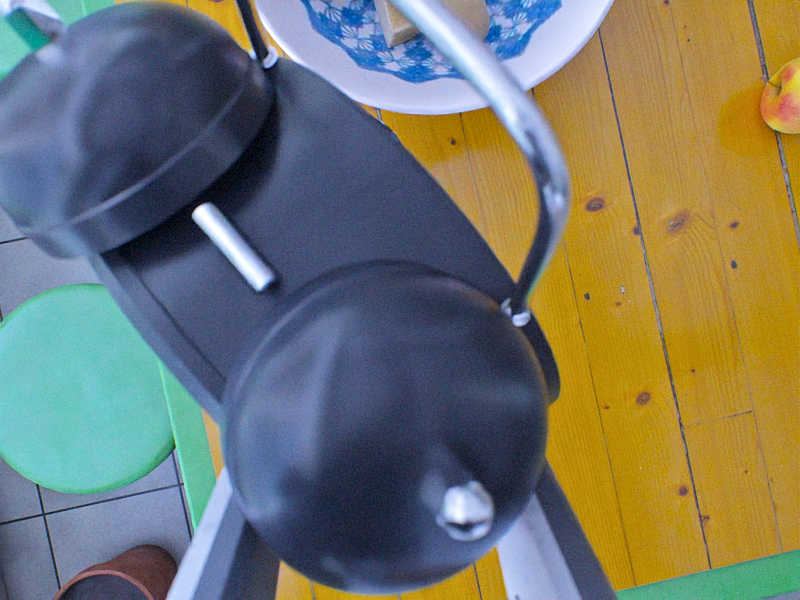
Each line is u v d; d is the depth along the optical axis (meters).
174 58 0.084
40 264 1.212
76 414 0.777
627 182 0.489
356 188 0.094
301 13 0.433
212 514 0.090
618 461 0.488
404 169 0.095
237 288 0.090
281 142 0.098
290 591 0.480
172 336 0.087
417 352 0.071
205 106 0.086
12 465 0.771
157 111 0.082
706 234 0.491
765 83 0.493
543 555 0.080
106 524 1.216
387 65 0.451
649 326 0.489
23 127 0.081
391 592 0.080
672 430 0.490
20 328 0.772
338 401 0.069
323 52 0.425
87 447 0.776
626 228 0.489
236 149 0.091
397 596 0.482
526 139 0.054
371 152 0.096
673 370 0.490
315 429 0.069
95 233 0.087
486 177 0.485
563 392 0.487
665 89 0.490
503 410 0.076
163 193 0.086
